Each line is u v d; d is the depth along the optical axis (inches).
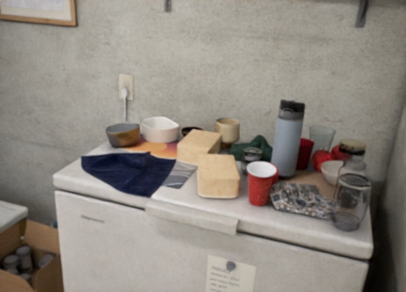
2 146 83.06
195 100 65.52
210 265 45.25
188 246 45.33
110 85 69.69
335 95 58.17
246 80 61.63
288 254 41.49
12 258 68.85
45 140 78.77
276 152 48.67
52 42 70.42
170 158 54.01
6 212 74.84
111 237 48.65
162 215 42.99
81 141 75.99
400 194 47.75
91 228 49.20
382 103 56.50
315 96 59.13
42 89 74.68
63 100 74.02
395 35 53.05
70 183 47.53
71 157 78.15
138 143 58.35
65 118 75.31
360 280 39.86
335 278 40.69
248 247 42.77
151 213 43.38
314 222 41.31
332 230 40.11
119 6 64.07
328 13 54.71
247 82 61.69
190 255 45.69
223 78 62.69
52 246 70.55
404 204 44.85
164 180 47.80
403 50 53.36
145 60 65.90
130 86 68.24
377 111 57.08
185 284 47.46
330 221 41.67
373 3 52.57
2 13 71.04
